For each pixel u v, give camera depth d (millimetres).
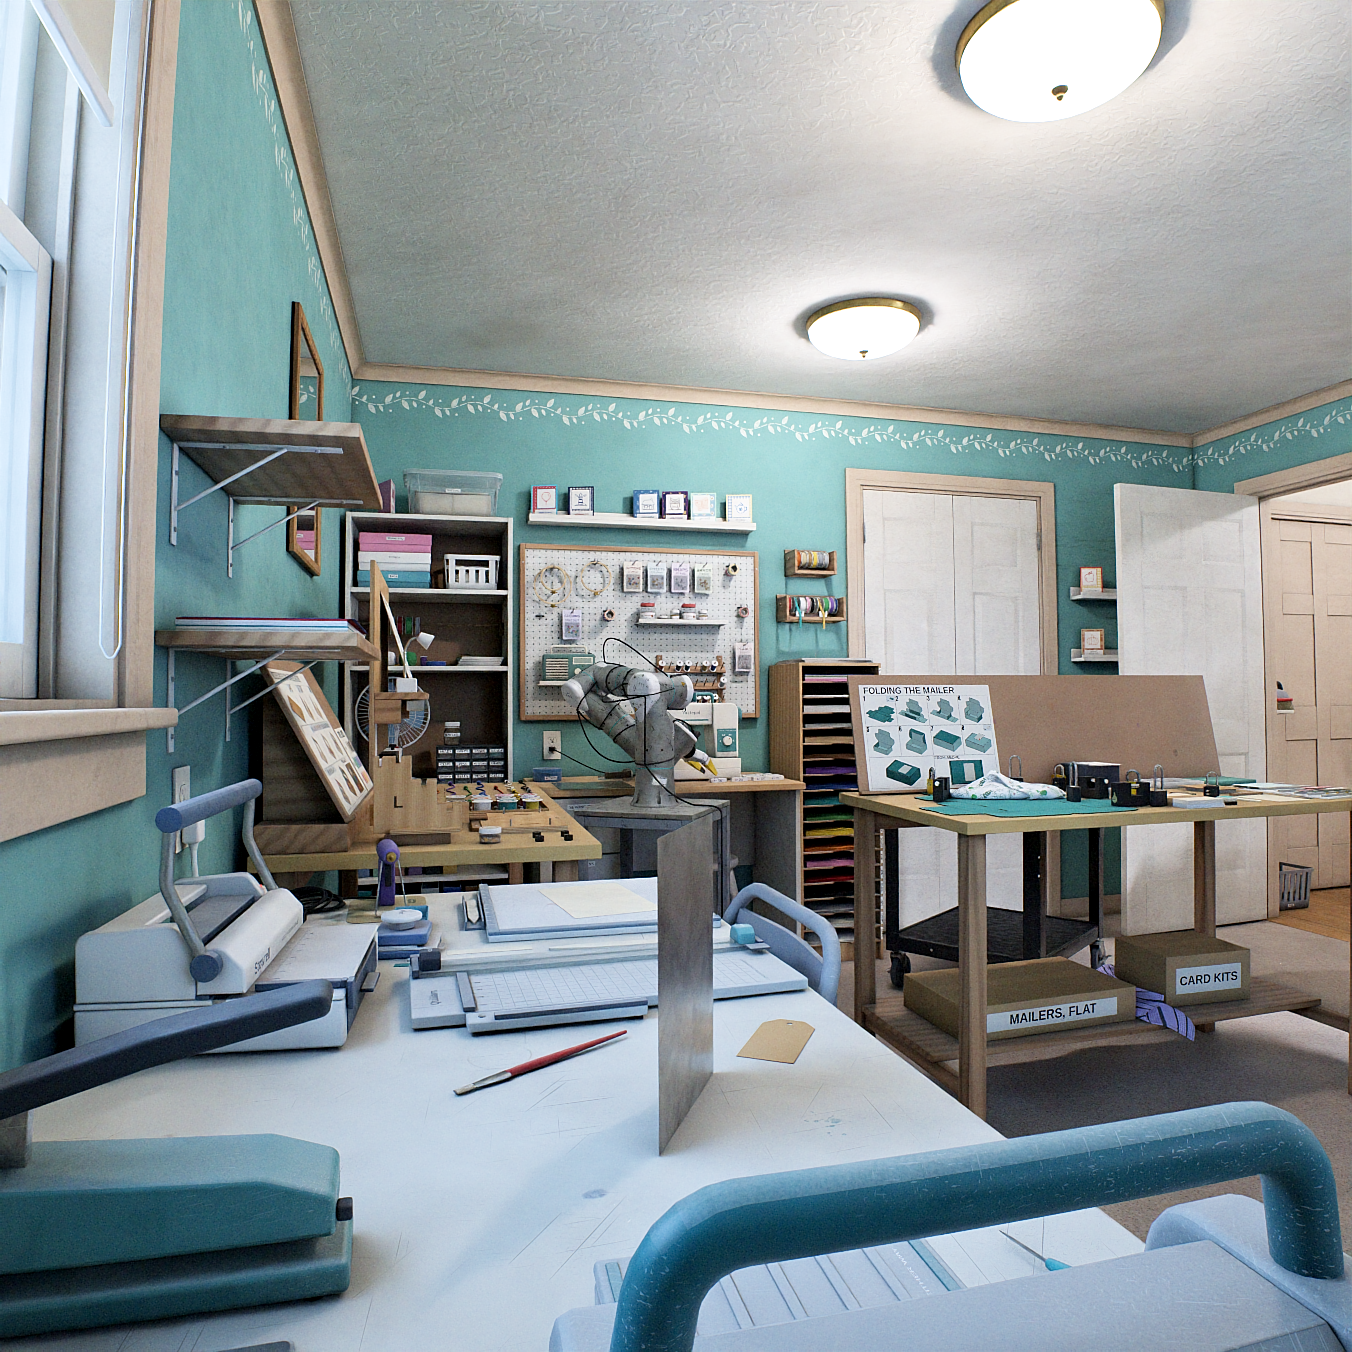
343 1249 490
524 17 1703
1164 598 3991
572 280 2845
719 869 2997
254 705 1745
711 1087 758
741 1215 200
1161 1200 1830
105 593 980
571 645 3645
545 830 1832
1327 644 4788
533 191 2327
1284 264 2678
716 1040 864
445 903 1453
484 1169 622
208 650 1213
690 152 2161
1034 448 4319
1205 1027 2761
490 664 3316
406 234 2537
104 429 985
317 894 1433
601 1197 586
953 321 3162
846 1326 228
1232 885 4055
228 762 1527
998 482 4244
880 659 4081
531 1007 918
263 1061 806
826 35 1756
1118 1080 2436
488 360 3523
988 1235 536
